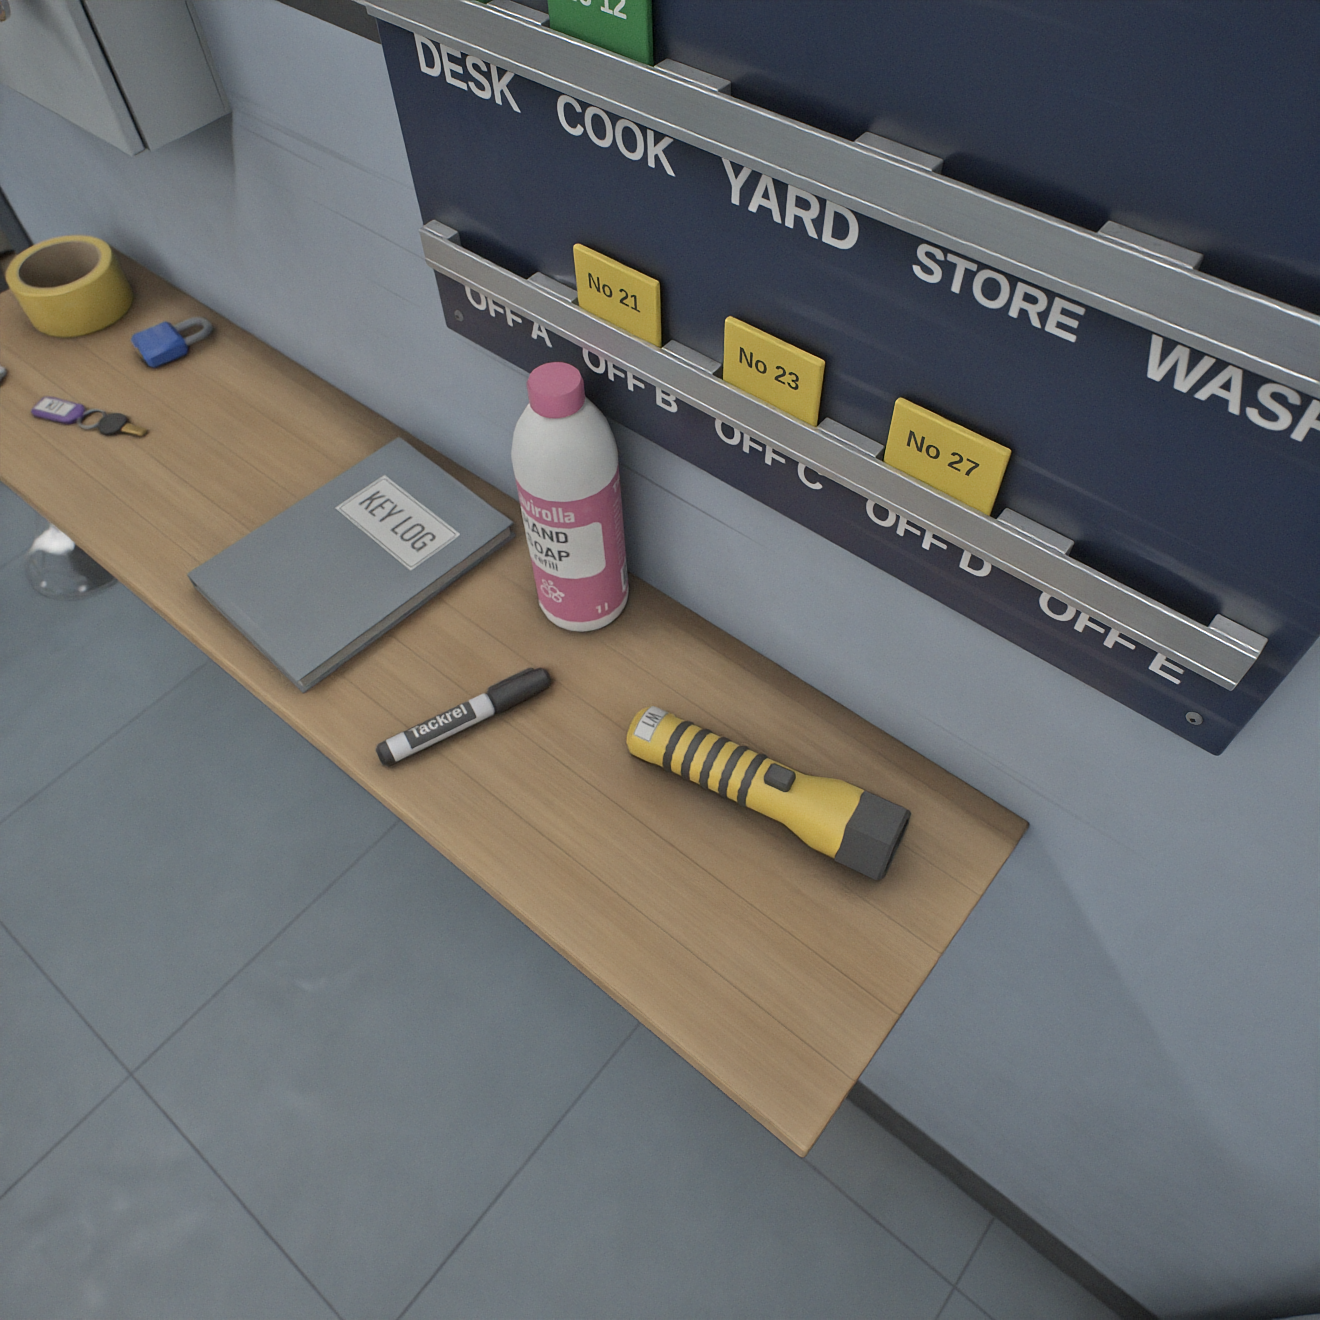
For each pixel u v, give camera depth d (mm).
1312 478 389
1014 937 799
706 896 660
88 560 1969
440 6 507
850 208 428
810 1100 587
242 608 787
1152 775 576
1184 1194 899
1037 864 711
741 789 667
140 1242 1305
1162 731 549
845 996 621
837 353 504
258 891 1576
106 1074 1425
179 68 714
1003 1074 987
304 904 1562
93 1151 1368
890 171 405
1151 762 570
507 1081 1406
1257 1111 734
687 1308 1249
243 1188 1338
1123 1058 811
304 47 650
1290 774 510
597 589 745
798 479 586
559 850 681
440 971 1497
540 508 677
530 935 1525
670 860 675
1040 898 737
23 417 945
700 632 782
